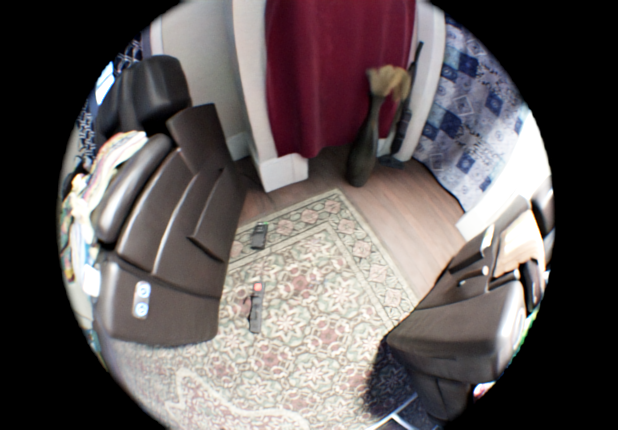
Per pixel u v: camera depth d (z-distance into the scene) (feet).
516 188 0.787
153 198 0.883
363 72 1.789
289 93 1.822
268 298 2.157
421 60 1.433
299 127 2.195
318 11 0.664
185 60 1.269
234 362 1.526
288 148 2.711
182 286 1.204
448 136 2.547
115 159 0.560
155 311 0.731
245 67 1.285
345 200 3.158
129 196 0.619
